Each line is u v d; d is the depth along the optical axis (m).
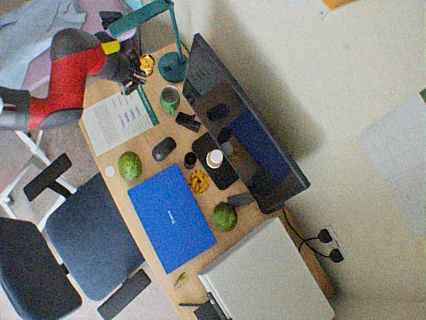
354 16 0.526
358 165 0.725
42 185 1.048
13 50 0.940
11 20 0.973
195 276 1.021
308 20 0.644
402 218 0.652
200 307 0.929
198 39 0.812
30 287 0.747
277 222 0.973
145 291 1.620
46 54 0.999
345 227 0.900
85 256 1.191
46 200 1.638
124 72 0.703
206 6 1.015
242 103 0.794
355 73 0.599
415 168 0.554
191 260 1.035
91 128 1.095
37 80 0.962
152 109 1.172
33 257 0.885
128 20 0.825
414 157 0.545
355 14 0.522
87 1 1.110
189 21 1.194
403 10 0.425
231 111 0.863
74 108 0.548
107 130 1.108
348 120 0.687
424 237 0.603
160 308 1.609
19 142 0.989
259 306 0.878
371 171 0.690
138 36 1.924
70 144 1.775
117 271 1.208
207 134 1.180
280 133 1.001
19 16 0.988
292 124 0.913
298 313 0.894
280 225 0.973
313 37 0.658
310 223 1.100
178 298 0.985
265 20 0.780
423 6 0.387
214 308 0.937
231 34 0.968
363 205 0.773
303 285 0.926
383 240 0.752
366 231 0.808
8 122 0.462
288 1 0.667
